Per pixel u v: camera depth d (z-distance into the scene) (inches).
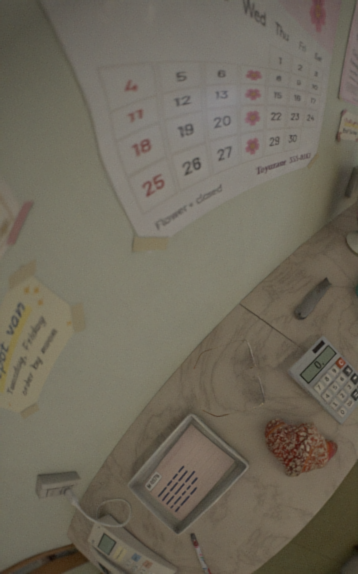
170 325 11.93
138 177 4.14
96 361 8.10
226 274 13.40
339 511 41.78
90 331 6.88
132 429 14.49
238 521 12.66
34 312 3.76
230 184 7.60
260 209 10.97
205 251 10.09
